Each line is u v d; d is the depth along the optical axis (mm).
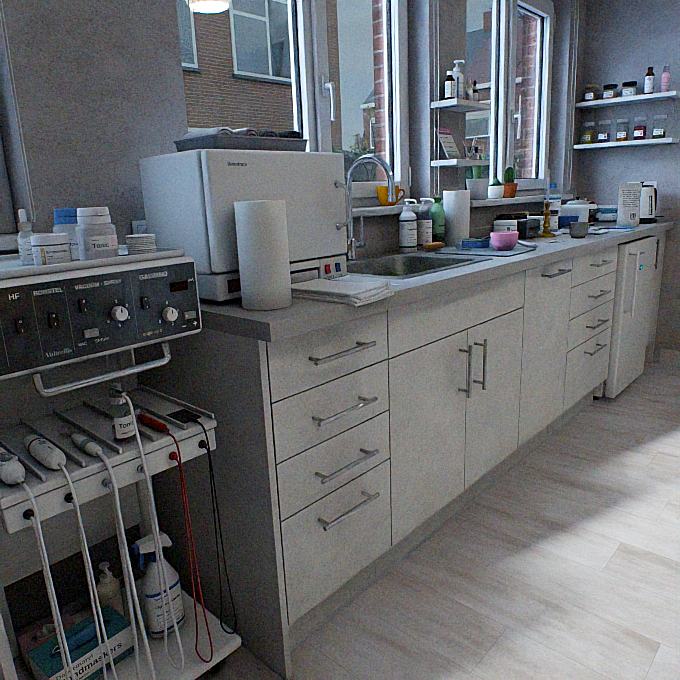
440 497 1758
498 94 3020
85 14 1305
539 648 1397
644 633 1425
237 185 1238
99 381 984
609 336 2816
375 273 2030
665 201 3341
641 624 1455
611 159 3497
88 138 1354
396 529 1595
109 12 1345
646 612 1495
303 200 1389
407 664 1370
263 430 1172
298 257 1404
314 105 2017
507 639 1432
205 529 1447
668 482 2144
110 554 1556
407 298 1405
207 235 1238
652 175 3359
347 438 1371
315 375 1255
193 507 1466
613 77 3387
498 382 1945
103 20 1337
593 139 3544
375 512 1505
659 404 2901
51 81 1273
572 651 1382
